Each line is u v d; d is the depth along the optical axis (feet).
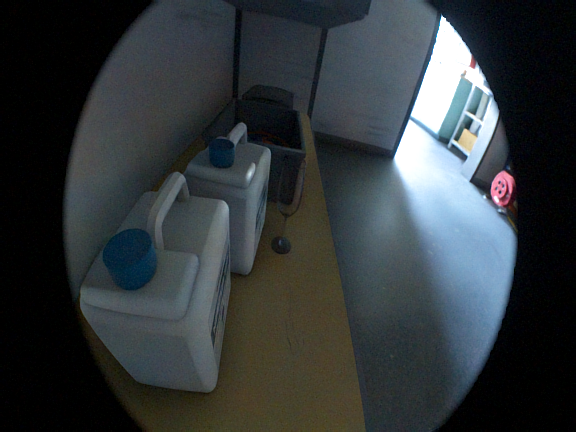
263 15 4.273
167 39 1.974
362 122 5.587
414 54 4.586
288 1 2.099
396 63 4.738
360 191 4.217
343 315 1.487
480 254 3.524
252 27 4.406
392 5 4.034
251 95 3.441
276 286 1.552
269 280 1.577
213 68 3.564
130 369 0.800
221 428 0.909
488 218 4.777
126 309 0.555
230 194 1.158
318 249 1.910
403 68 4.789
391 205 4.072
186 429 0.866
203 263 0.761
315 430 0.976
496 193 5.377
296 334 1.329
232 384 1.061
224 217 0.991
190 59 2.620
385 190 4.484
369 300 2.393
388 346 2.027
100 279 0.564
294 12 2.840
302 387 1.116
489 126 5.552
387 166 5.539
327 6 1.925
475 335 2.241
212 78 3.606
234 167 1.177
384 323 2.210
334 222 3.318
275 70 4.926
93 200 1.360
